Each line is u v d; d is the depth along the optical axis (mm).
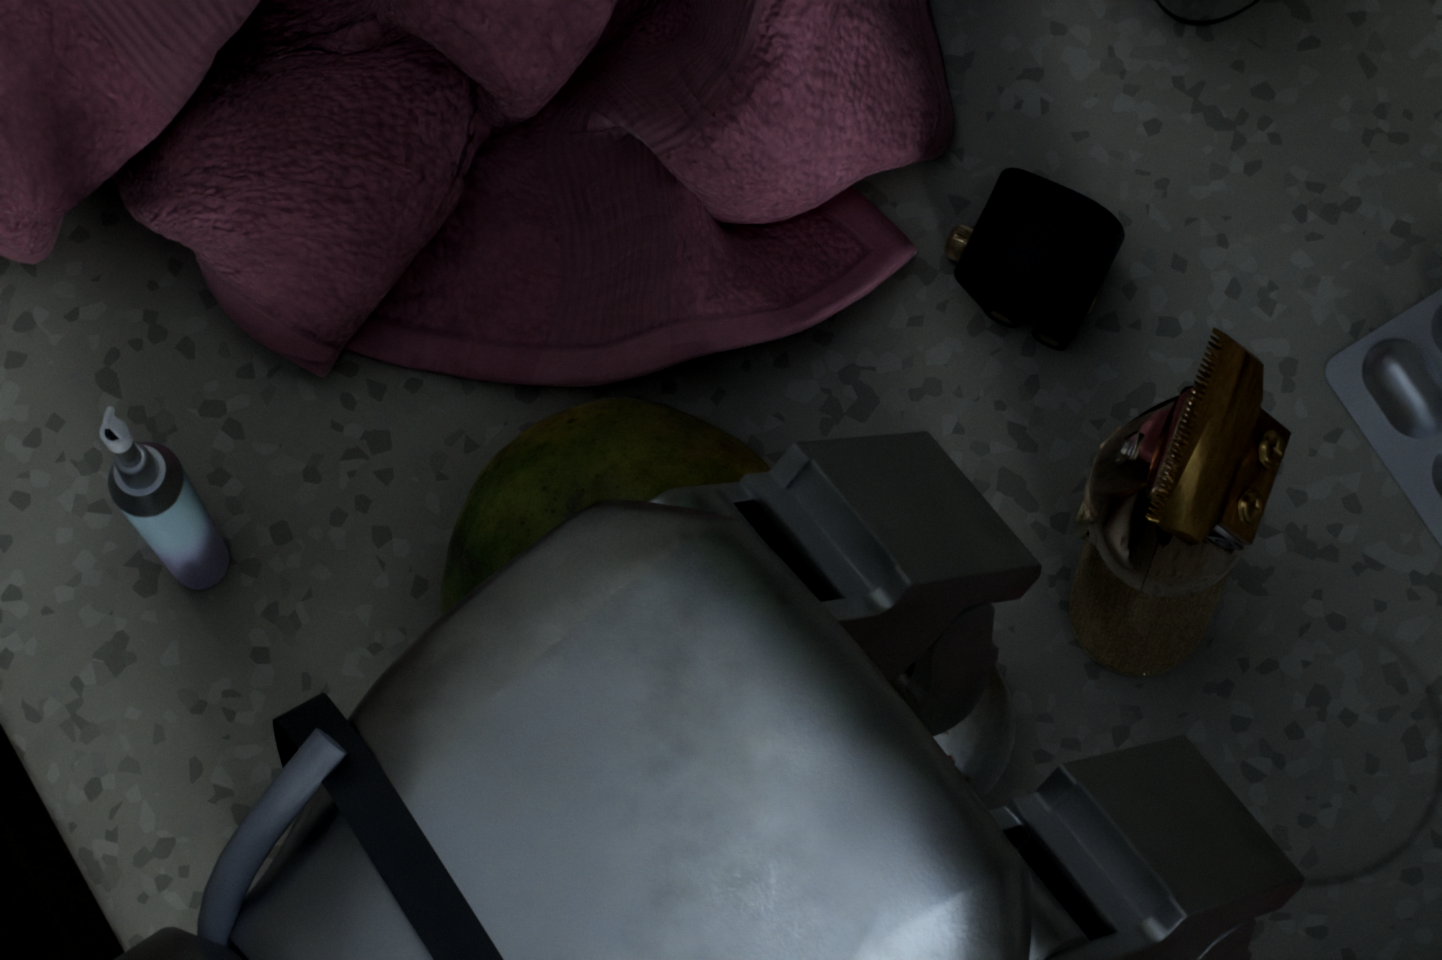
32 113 856
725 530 476
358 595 876
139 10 853
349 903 452
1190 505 722
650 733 460
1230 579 872
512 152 893
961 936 451
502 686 464
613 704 462
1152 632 820
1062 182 897
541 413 886
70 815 871
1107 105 901
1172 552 755
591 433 826
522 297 887
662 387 887
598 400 845
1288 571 872
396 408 887
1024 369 886
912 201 897
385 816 455
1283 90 901
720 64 867
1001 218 861
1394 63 902
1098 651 855
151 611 877
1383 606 869
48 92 854
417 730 462
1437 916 851
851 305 891
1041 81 903
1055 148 899
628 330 871
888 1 879
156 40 852
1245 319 887
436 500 882
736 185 862
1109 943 471
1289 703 864
